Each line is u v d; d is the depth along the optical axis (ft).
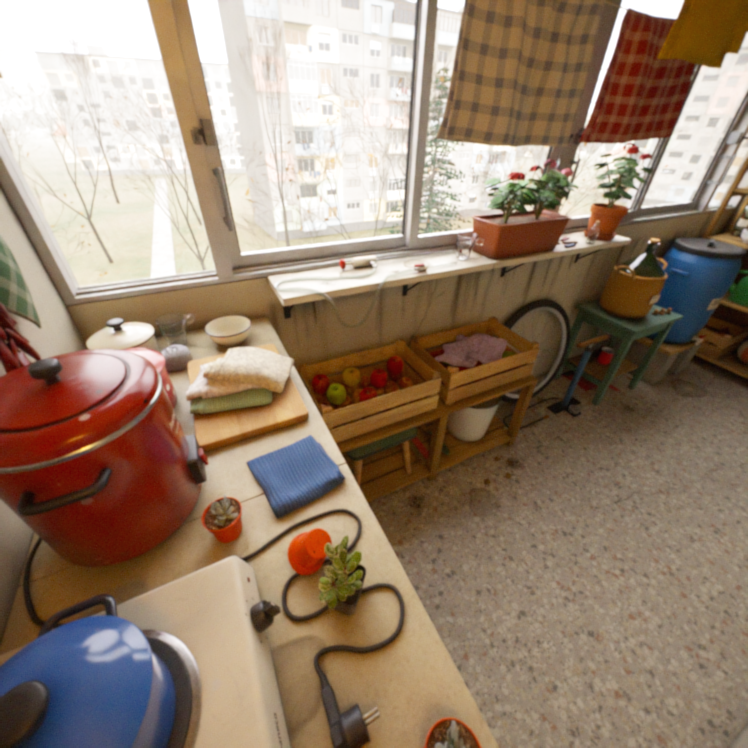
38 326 2.421
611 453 6.240
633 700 3.552
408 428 4.612
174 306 3.716
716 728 3.398
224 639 1.384
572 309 7.219
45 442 1.309
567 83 2.869
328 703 1.372
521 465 5.977
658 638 3.988
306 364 4.904
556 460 6.083
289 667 1.514
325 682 1.440
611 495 5.527
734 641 3.980
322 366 4.784
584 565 4.635
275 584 1.783
